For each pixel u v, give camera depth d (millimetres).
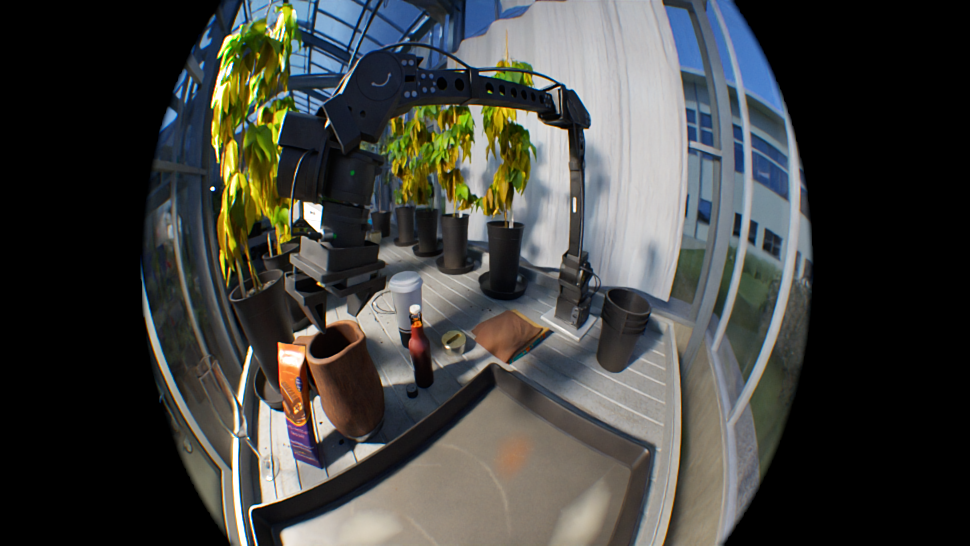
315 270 146
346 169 163
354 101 138
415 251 1210
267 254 475
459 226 955
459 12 1899
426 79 194
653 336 515
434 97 209
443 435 317
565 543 137
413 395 387
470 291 841
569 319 604
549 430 319
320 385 227
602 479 210
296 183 135
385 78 148
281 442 202
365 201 189
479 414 360
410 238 1466
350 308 236
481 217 2213
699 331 813
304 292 153
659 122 795
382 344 532
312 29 1941
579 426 289
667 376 348
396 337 565
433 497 215
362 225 203
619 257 1244
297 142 123
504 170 687
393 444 251
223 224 160
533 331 568
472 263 1108
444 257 1035
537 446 293
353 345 255
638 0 493
